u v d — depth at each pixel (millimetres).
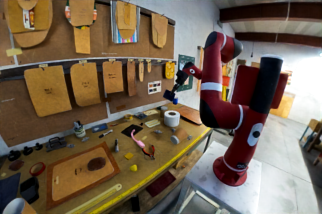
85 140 709
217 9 1902
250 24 2289
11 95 395
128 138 810
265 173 1206
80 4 500
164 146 750
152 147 718
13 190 240
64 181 390
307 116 2410
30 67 434
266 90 295
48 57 521
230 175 434
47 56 514
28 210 179
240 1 1461
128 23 786
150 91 1311
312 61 1990
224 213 827
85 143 695
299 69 2380
